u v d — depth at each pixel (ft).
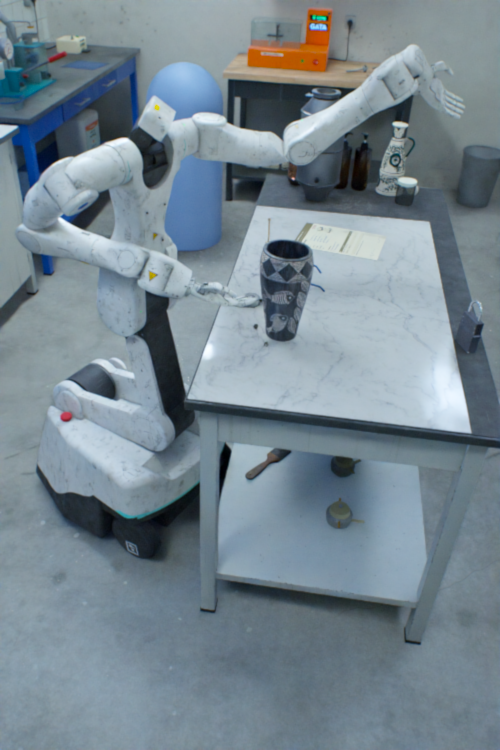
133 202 5.425
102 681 6.125
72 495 7.250
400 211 8.250
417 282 6.698
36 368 10.079
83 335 10.878
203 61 16.264
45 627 6.550
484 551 7.544
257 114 16.822
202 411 5.038
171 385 6.715
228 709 5.960
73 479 7.117
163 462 7.123
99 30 16.196
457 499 5.318
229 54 16.082
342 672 6.290
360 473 7.573
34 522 7.630
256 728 5.833
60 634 6.495
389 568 6.504
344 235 7.562
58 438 7.200
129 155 5.092
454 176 17.011
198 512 7.852
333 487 7.374
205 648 6.435
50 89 12.315
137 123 5.236
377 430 4.891
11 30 12.029
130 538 7.088
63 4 15.968
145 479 6.578
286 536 6.780
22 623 6.576
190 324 11.289
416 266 6.995
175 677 6.185
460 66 15.494
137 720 5.849
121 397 7.714
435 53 15.411
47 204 5.044
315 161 8.009
